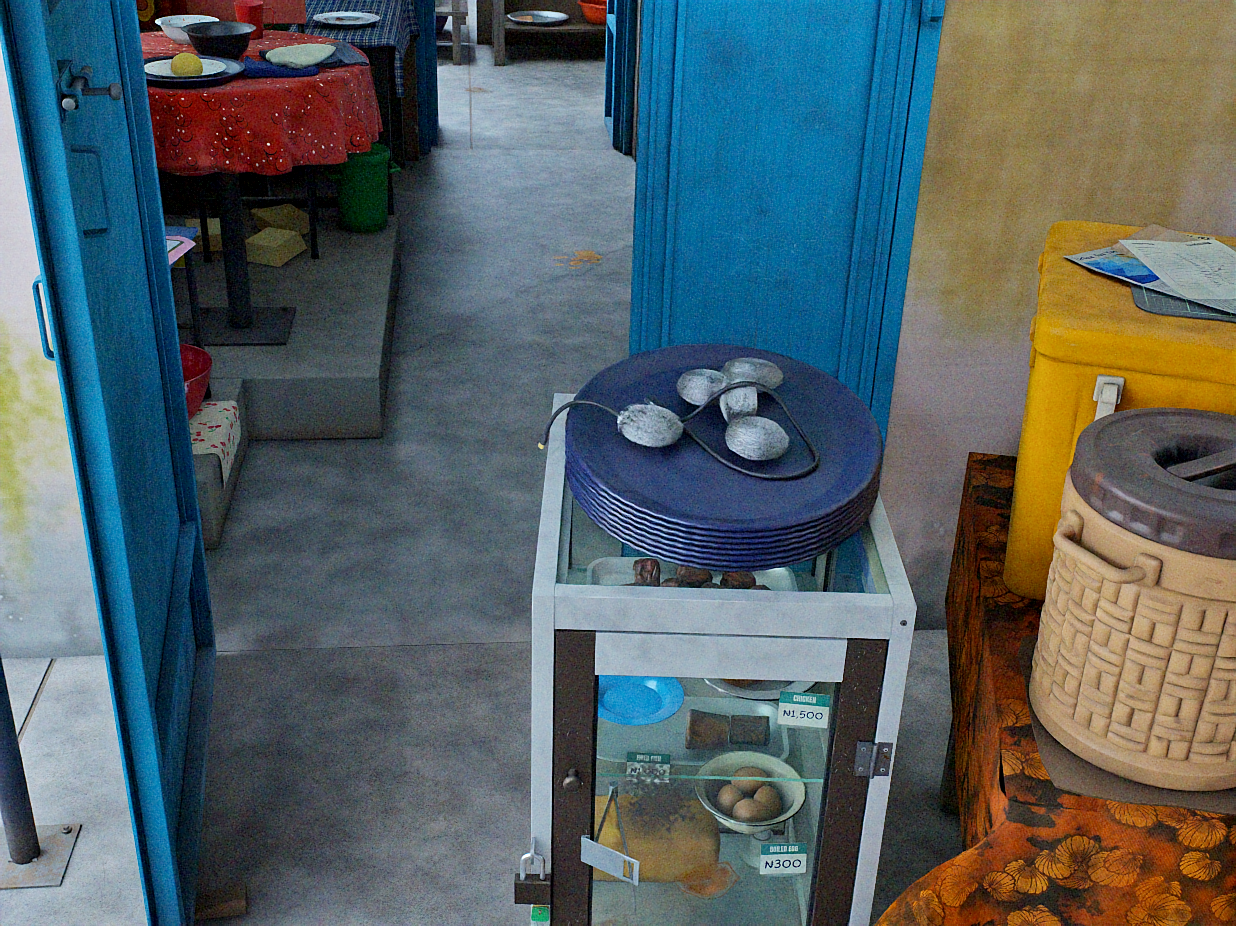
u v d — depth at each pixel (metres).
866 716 1.652
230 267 4.002
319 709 2.852
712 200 2.654
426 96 6.416
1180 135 2.686
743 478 1.712
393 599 3.214
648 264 2.696
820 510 1.617
